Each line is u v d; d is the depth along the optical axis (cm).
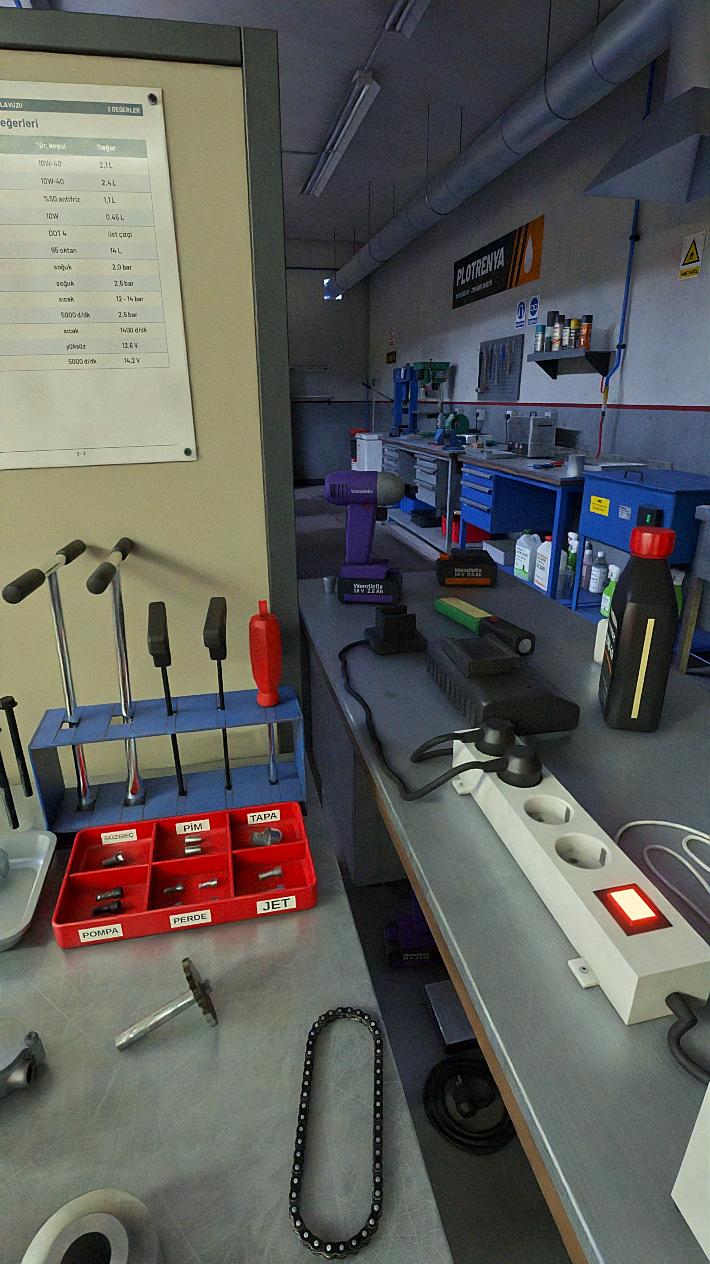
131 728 54.9
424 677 85.8
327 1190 31.5
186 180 51.9
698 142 244.9
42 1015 40.8
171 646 66.0
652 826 55.6
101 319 53.9
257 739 72.1
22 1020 40.4
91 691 65.8
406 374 630.9
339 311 873.2
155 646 49.6
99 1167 32.4
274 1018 40.7
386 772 63.3
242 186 52.9
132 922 46.0
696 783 61.7
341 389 910.9
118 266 52.8
